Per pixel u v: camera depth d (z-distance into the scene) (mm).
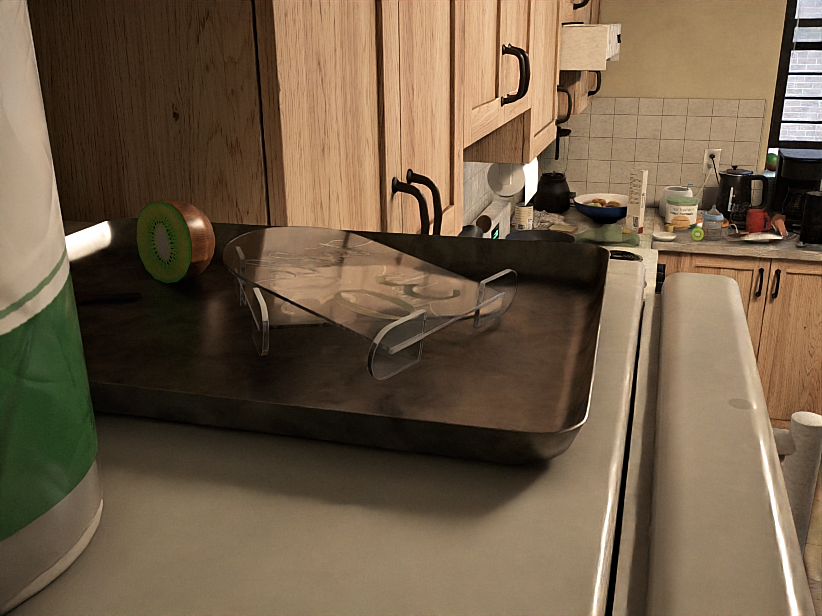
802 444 529
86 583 248
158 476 307
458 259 556
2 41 208
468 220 2860
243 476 306
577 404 340
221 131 711
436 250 560
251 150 708
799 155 3328
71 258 569
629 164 3777
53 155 773
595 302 459
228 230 601
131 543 267
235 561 258
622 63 3647
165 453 323
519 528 273
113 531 274
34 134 225
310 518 280
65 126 759
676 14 3516
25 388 225
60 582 249
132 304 493
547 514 280
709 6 3467
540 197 3711
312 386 379
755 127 3563
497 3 1519
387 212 987
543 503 287
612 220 3479
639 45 3601
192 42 691
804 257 3081
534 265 542
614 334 439
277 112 691
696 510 288
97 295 503
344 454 321
